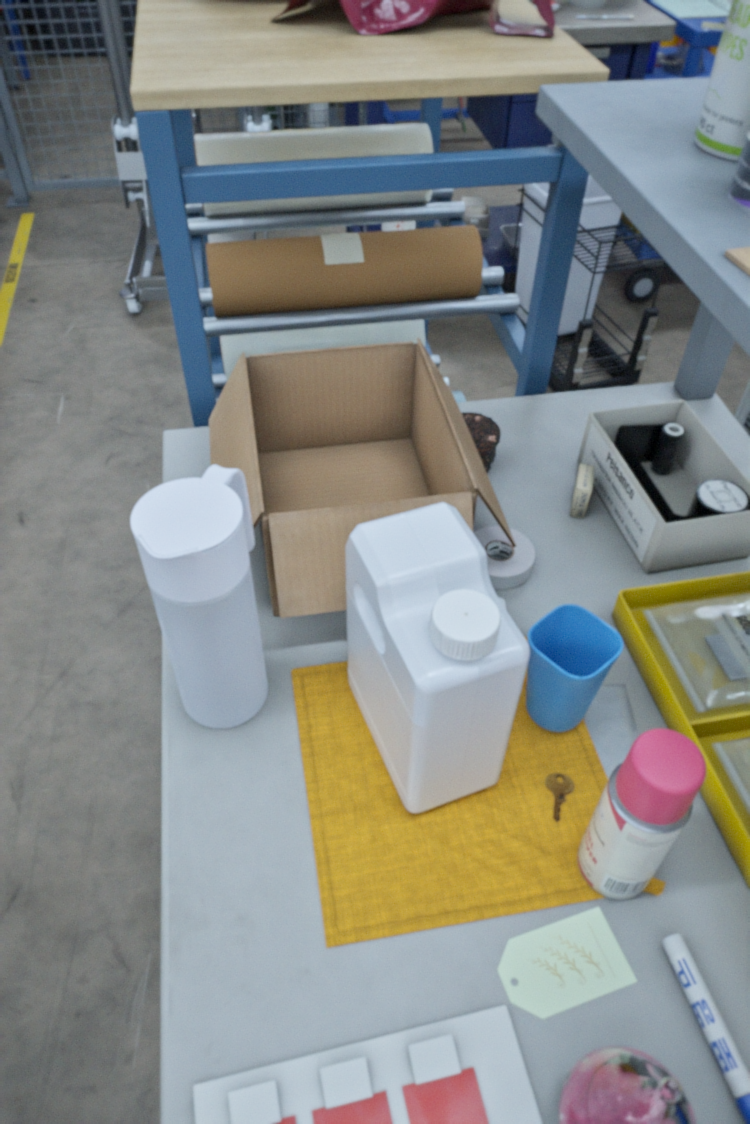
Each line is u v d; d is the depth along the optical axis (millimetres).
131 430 2428
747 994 560
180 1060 528
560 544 856
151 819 1591
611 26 2233
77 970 1402
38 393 2550
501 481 923
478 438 893
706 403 1031
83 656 1858
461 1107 509
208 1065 526
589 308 2645
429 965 570
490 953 576
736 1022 548
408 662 527
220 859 620
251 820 641
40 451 2356
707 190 603
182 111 1345
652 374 2668
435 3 901
